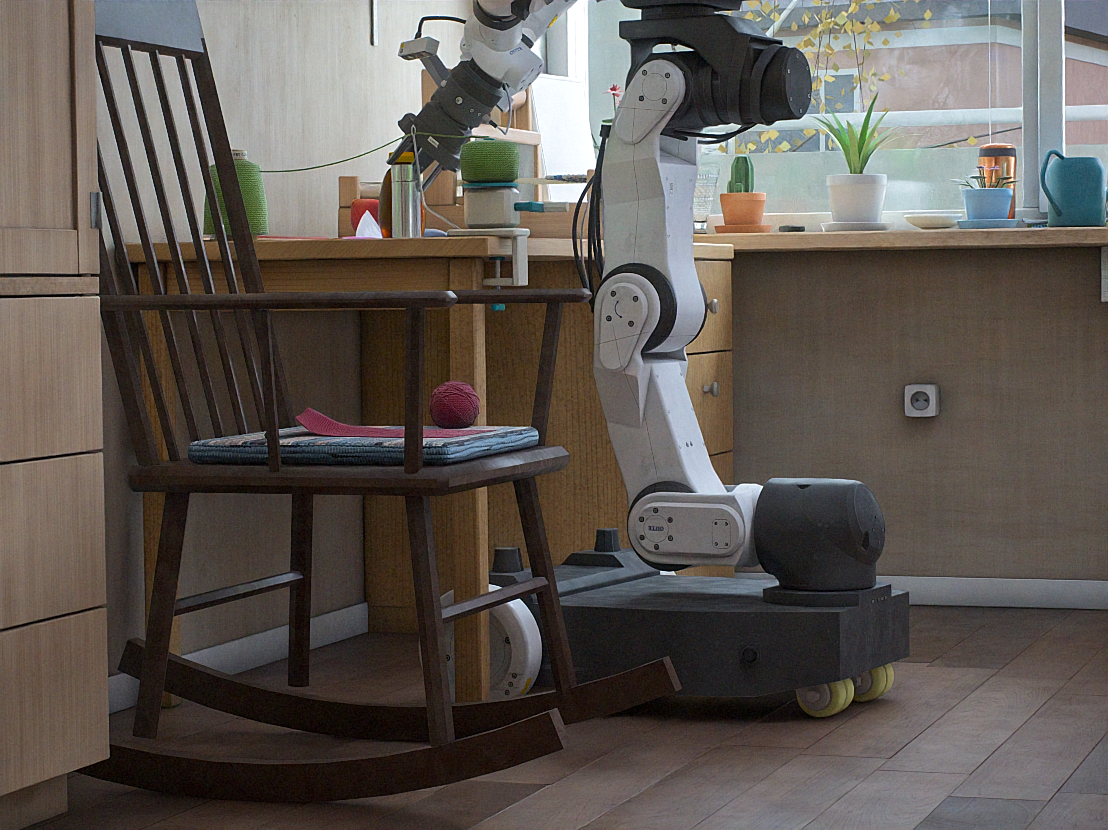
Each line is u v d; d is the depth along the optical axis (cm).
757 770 372.8
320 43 506.3
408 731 400.3
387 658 489.0
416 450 346.2
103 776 361.8
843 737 398.5
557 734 340.4
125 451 434.8
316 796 351.7
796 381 565.1
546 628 391.1
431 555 349.4
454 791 360.3
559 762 380.9
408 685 455.9
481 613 416.3
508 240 419.1
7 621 323.0
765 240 543.8
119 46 382.5
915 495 558.1
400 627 524.3
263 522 483.6
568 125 539.6
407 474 347.1
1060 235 524.6
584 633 421.2
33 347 328.6
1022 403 550.0
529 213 478.3
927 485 557.2
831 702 414.2
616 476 508.5
